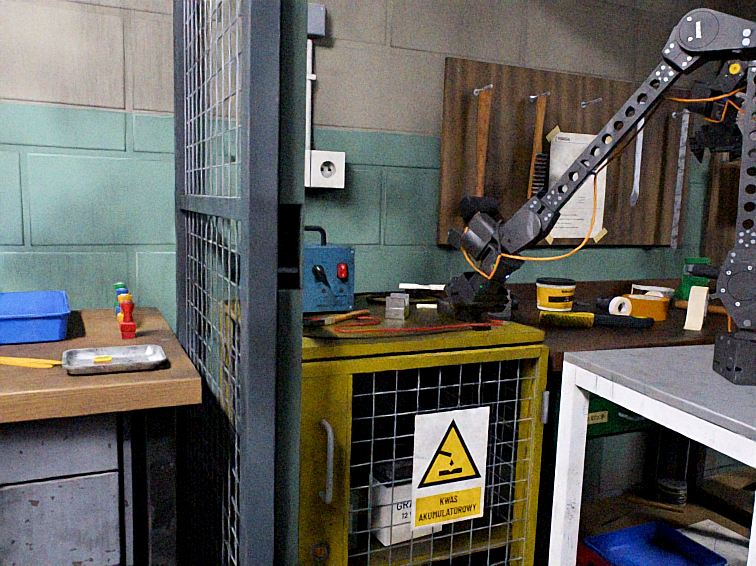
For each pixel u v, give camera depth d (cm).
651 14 192.0
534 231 112.9
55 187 133.3
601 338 135.7
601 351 117.9
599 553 166.7
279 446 90.1
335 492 105.4
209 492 156.0
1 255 131.0
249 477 85.3
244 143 80.7
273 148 80.5
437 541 125.3
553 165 182.2
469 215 166.1
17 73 127.7
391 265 167.8
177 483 152.4
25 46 127.6
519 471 125.3
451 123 167.2
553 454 132.3
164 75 138.9
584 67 184.3
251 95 78.5
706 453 229.8
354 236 162.3
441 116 167.8
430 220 170.6
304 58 83.9
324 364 101.6
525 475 124.5
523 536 125.2
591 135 186.4
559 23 178.7
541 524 133.6
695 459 219.7
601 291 196.0
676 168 202.2
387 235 166.0
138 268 142.2
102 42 133.1
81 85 132.6
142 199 140.6
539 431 121.5
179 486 149.4
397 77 161.2
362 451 164.5
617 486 213.5
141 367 92.0
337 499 105.7
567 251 191.3
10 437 84.6
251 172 79.8
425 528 126.9
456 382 164.9
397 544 123.7
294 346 88.9
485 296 122.2
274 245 82.3
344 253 129.4
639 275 204.5
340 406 103.6
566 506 117.1
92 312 135.1
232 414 138.4
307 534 104.3
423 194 168.8
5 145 128.7
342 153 153.1
